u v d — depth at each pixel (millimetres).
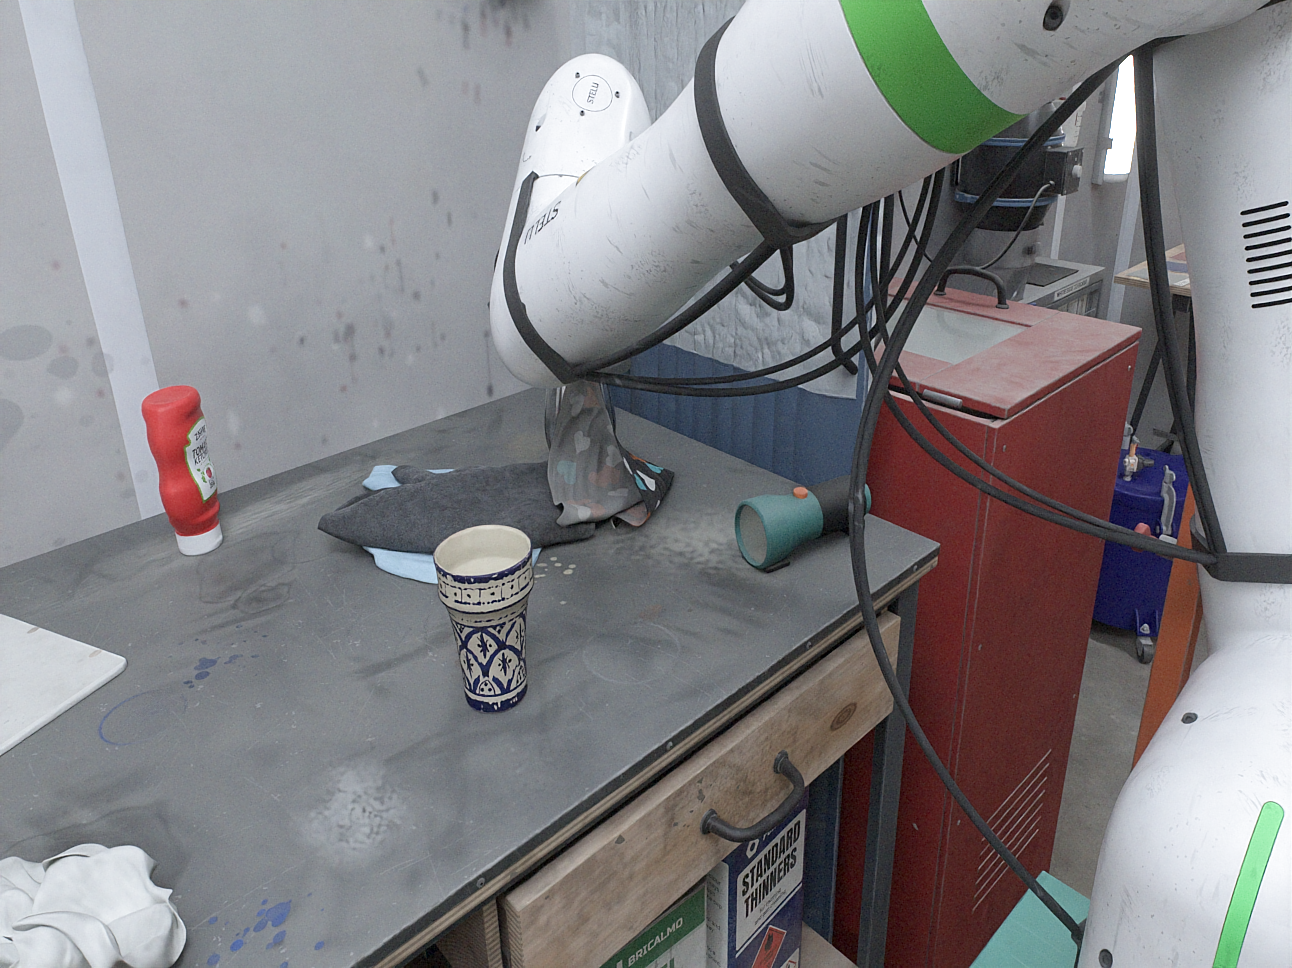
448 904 606
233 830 658
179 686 803
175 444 940
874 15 391
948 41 380
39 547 1013
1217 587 543
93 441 1024
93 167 960
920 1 377
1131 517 2300
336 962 564
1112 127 2587
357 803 677
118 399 1031
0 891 591
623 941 764
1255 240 482
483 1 1219
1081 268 2427
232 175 1056
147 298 1027
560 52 1320
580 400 1055
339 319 1188
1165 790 423
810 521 947
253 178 1073
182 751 731
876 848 1119
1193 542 561
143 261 1015
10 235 926
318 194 1130
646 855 757
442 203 1249
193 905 603
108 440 1035
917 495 1167
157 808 678
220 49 1016
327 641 855
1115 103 2565
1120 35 365
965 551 1135
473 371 1351
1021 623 1267
